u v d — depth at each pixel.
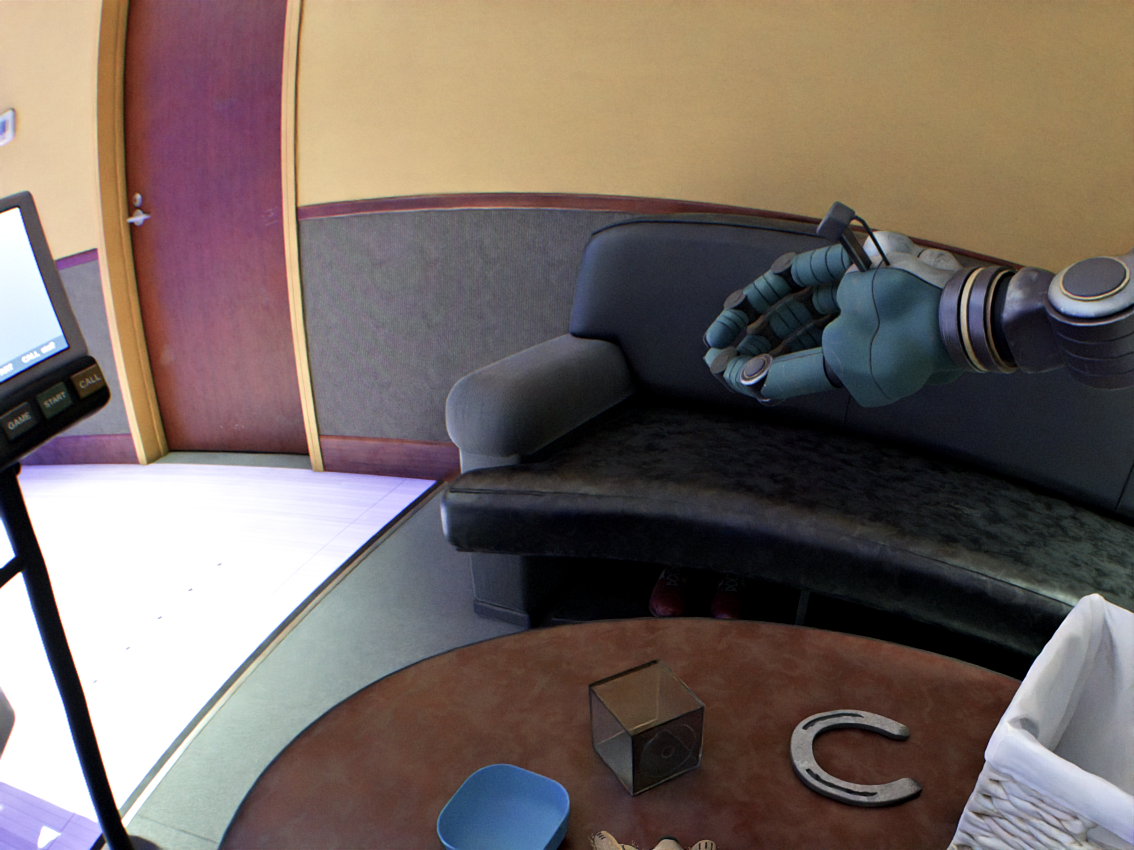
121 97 0.976
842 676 0.830
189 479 1.881
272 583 1.554
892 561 1.313
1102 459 1.540
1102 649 0.664
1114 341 0.406
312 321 1.647
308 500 1.870
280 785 0.562
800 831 0.659
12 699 1.070
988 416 1.550
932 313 0.469
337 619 1.510
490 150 1.352
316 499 1.880
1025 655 1.391
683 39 1.177
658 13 1.124
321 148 1.266
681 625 0.841
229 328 1.710
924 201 1.464
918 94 1.269
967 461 1.647
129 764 1.072
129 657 1.263
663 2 1.103
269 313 1.697
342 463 1.999
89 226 1.222
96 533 1.577
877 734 0.772
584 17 1.115
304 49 1.033
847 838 0.664
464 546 1.277
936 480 1.565
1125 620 0.639
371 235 1.482
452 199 1.434
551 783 0.584
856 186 1.449
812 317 0.595
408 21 1.048
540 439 1.311
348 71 1.117
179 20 0.863
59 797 0.963
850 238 0.444
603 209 1.489
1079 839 0.505
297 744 0.599
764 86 1.270
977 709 0.837
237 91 1.128
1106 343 0.409
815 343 0.618
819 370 0.534
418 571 1.700
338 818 0.556
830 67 1.232
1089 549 1.466
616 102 1.289
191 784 1.094
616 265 1.369
